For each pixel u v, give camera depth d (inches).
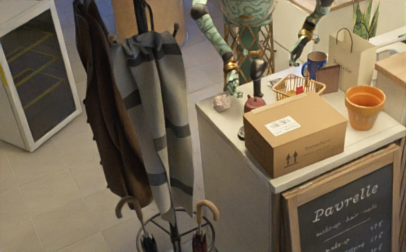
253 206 83.35
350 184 79.71
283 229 80.86
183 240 114.97
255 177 78.79
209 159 93.76
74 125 148.37
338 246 83.90
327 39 127.94
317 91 88.96
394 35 102.66
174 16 169.26
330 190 77.91
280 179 75.15
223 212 96.94
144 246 82.87
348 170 78.28
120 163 76.11
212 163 93.11
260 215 82.12
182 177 73.85
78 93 160.18
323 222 80.22
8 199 127.99
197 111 91.13
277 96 86.72
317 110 77.14
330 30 126.86
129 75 60.76
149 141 65.68
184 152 69.20
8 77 126.66
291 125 74.92
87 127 147.31
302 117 76.15
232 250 99.90
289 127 74.62
